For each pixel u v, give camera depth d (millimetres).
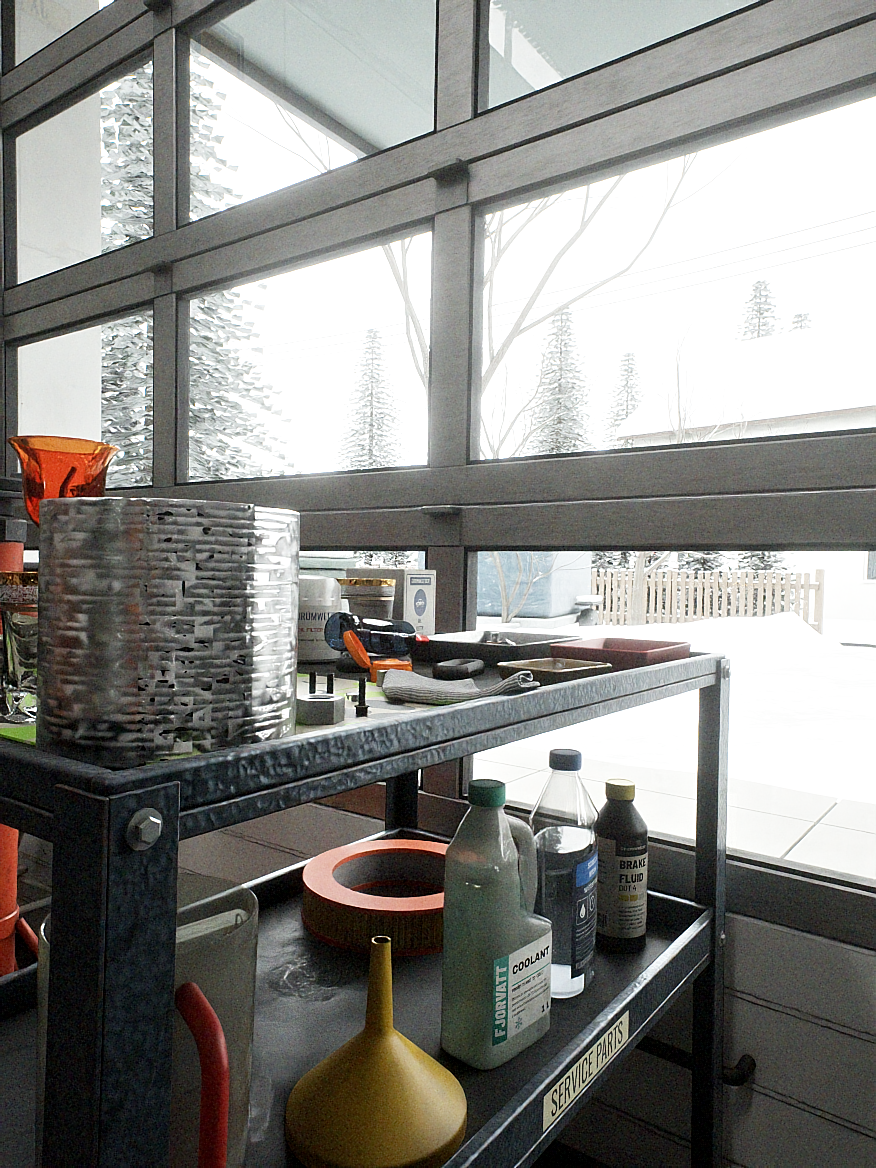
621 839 927
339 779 438
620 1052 750
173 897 352
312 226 1469
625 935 928
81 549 415
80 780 340
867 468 946
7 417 2131
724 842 971
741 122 1032
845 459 959
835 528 965
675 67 1078
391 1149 585
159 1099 350
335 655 929
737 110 1031
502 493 1235
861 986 954
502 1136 586
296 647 485
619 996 769
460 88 1278
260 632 444
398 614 1053
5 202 2118
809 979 986
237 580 429
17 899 2092
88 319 1901
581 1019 793
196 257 1662
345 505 1426
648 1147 1107
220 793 375
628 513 1116
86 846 330
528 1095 622
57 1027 342
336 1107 607
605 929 934
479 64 1264
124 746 412
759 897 1019
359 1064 624
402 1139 591
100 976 326
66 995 338
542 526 1195
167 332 1721
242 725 434
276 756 401
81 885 332
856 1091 959
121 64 1813
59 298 1970
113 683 412
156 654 412
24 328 2061
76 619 417
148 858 341
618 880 928
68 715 419
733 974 1038
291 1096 647
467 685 660
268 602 448
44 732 433
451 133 1288
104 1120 330
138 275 1779
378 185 1377
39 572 443
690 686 876
